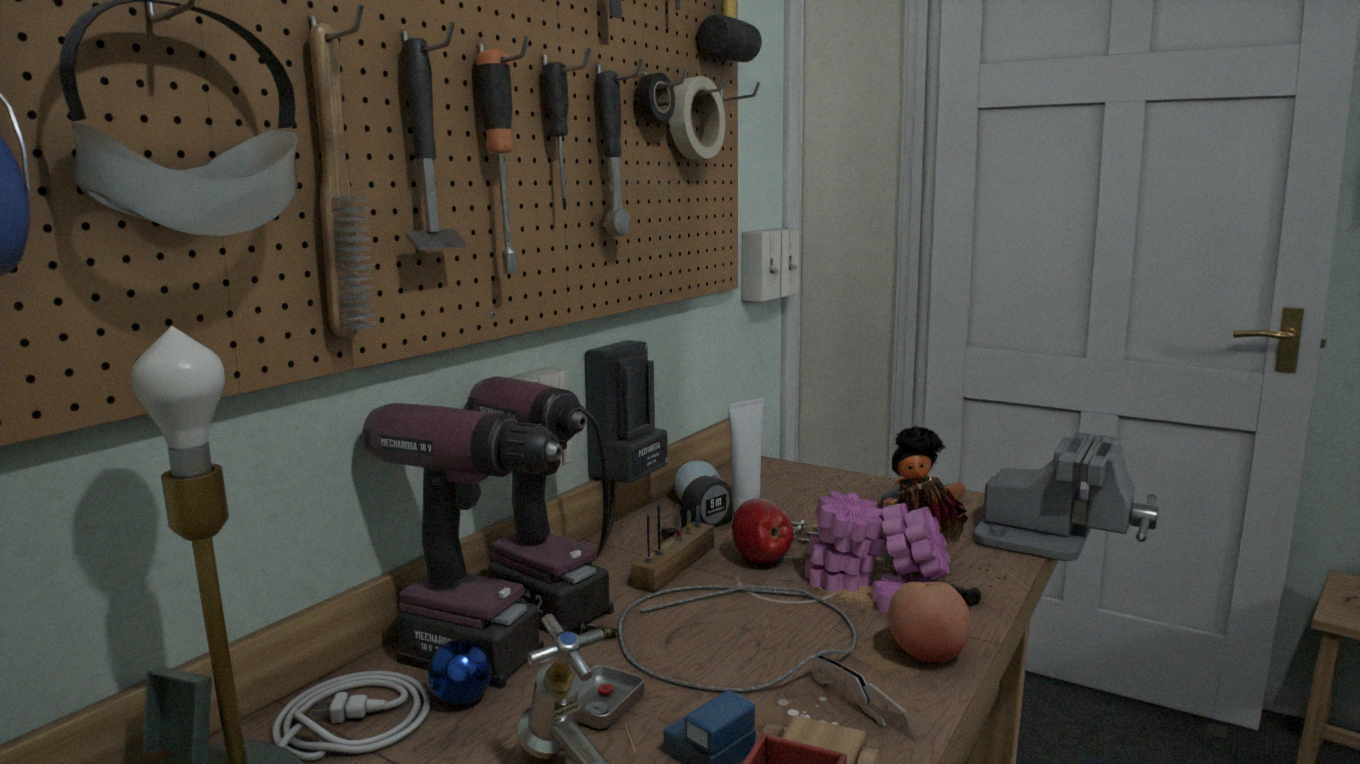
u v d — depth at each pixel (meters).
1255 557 2.057
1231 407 2.030
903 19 2.404
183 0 0.639
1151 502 1.102
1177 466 2.133
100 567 0.653
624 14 1.093
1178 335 2.079
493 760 0.698
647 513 1.238
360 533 0.862
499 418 0.778
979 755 1.335
